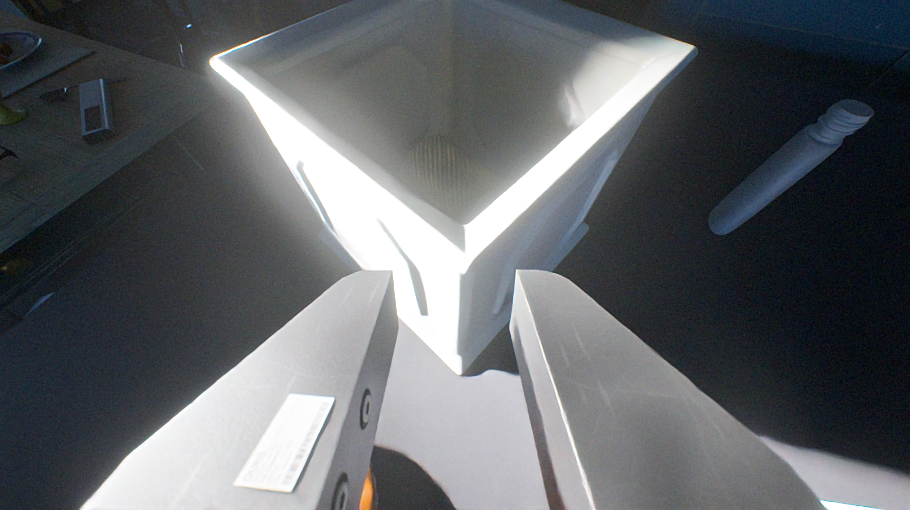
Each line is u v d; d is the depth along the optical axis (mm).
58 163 494
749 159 395
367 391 71
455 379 262
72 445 240
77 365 270
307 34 202
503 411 249
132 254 328
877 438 238
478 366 267
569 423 56
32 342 281
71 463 234
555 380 64
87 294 305
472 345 260
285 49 195
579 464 50
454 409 250
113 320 291
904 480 224
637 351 71
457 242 115
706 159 395
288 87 208
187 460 51
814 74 719
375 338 79
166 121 569
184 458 51
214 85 619
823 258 320
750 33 712
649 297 299
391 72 260
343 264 320
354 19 215
